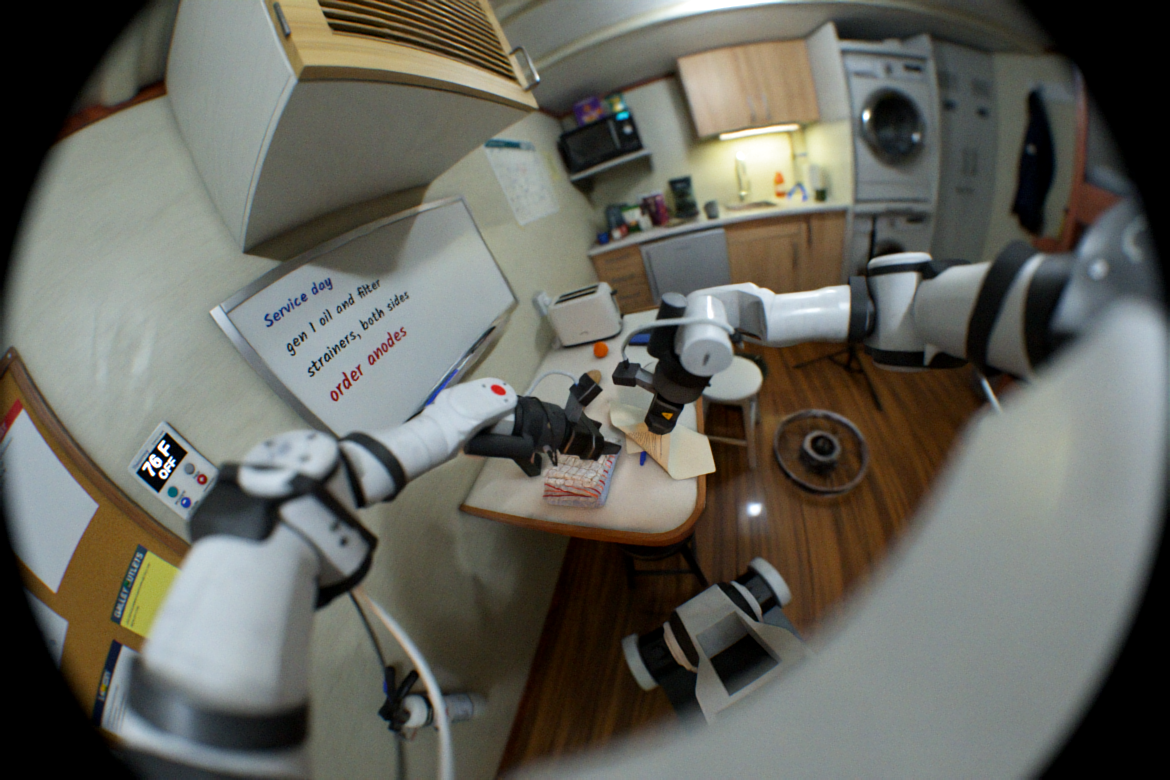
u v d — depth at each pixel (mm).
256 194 167
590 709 672
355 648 338
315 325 375
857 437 950
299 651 71
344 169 277
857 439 950
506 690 664
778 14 406
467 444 331
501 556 790
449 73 216
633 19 513
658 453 551
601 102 1354
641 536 464
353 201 409
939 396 872
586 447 464
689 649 375
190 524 61
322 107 132
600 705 676
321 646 281
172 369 154
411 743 316
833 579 692
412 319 581
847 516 818
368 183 380
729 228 1384
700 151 1457
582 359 1012
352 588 157
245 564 71
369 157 294
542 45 592
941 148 491
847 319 231
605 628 901
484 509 640
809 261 1342
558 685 769
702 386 385
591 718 644
